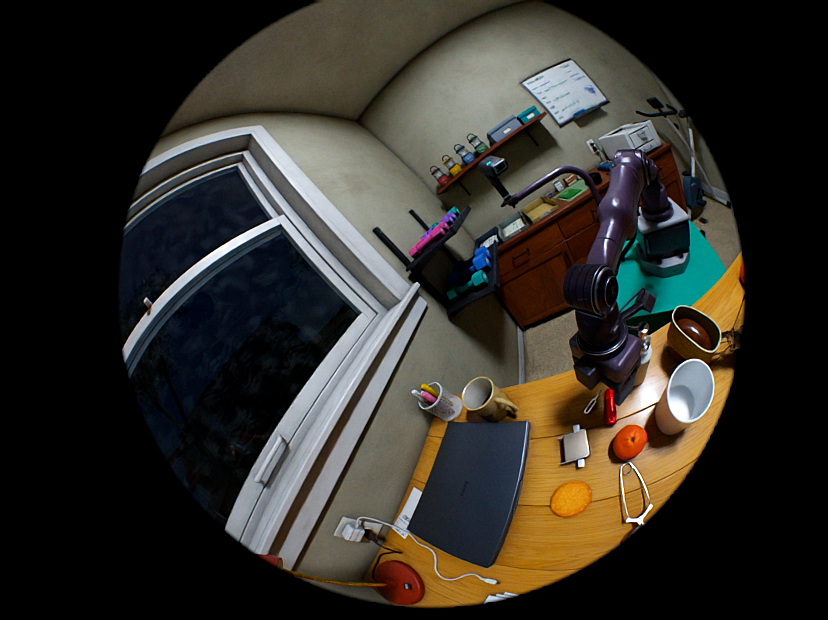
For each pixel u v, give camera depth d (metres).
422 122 1.029
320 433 0.242
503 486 0.183
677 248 0.185
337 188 0.606
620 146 0.450
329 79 0.484
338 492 0.199
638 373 0.140
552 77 0.459
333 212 0.529
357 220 0.619
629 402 0.147
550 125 0.757
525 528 0.093
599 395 0.202
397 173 1.081
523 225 1.021
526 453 0.222
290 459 0.216
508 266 1.112
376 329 0.548
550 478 0.156
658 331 0.162
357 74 0.571
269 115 0.399
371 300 0.612
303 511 0.114
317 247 0.531
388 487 0.273
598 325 0.129
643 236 0.276
